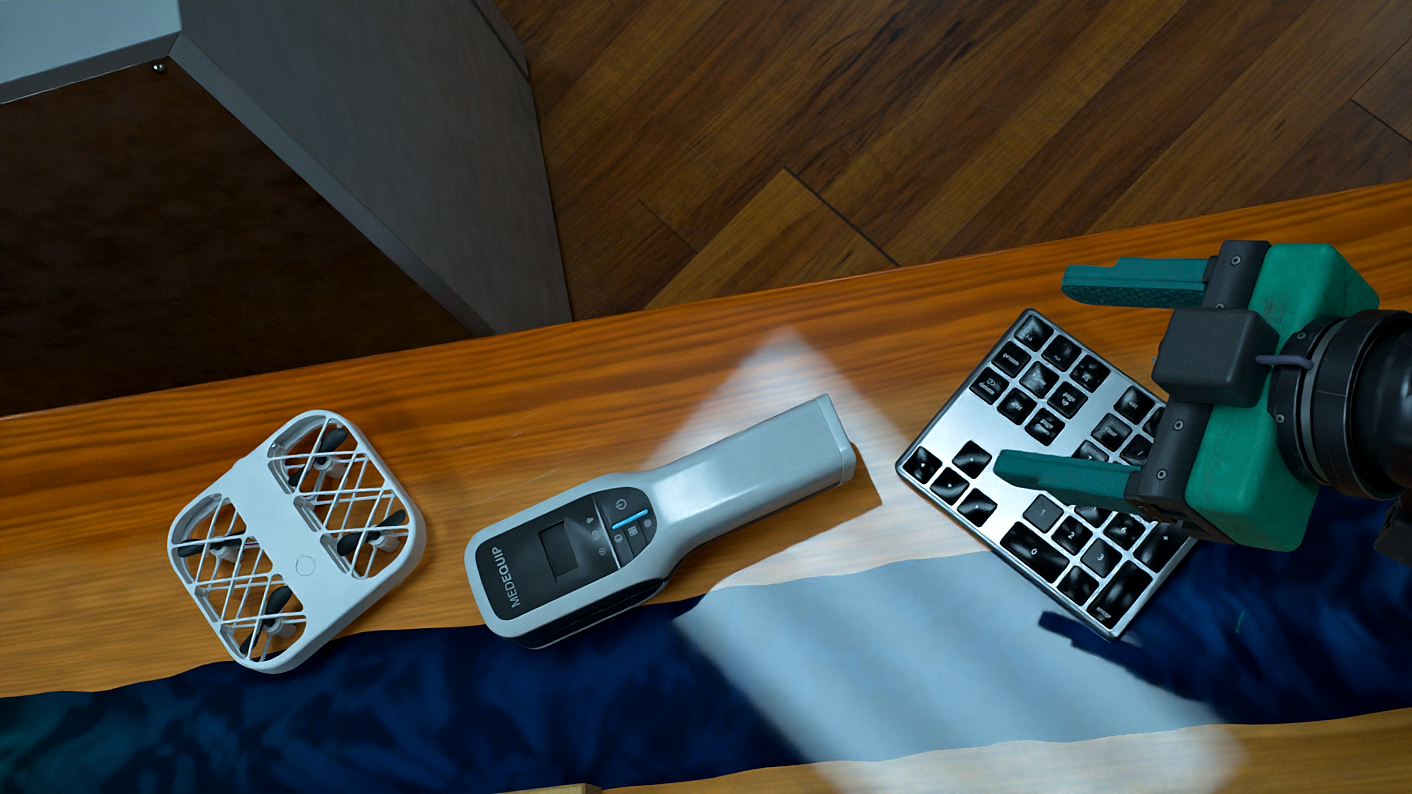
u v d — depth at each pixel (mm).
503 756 977
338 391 1061
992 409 957
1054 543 930
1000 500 943
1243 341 649
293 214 1279
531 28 1989
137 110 1113
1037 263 985
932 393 978
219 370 1522
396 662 1006
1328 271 667
